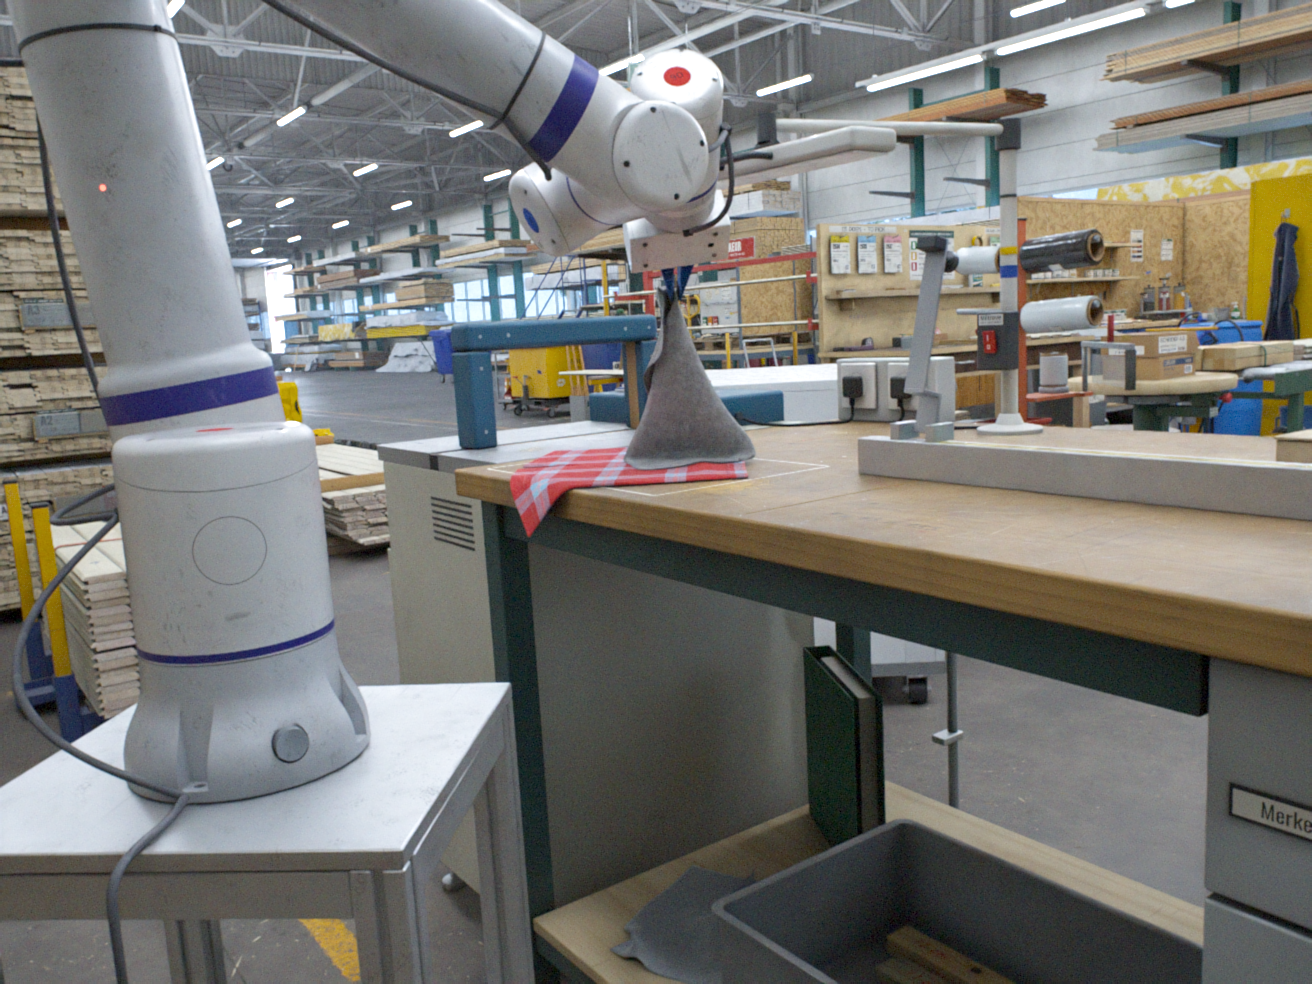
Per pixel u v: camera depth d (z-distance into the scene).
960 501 1.102
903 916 1.582
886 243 6.280
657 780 1.914
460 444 1.911
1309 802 0.688
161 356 0.966
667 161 0.992
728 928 1.344
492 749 1.009
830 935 1.492
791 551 1.020
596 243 17.159
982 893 1.462
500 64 0.931
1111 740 2.701
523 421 13.655
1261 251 7.700
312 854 0.749
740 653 2.005
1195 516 0.961
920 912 1.561
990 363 1.646
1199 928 1.550
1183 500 1.002
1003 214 1.630
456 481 1.605
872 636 2.969
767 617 2.037
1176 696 0.768
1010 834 1.858
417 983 0.764
